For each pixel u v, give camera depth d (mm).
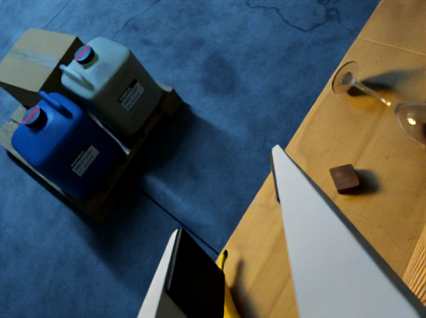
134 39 2478
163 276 142
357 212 624
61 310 1672
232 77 1996
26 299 1766
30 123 1636
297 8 2084
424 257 495
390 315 68
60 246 1845
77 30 2789
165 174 1833
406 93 699
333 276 83
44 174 1639
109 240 1760
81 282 1704
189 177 1774
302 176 123
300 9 2071
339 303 77
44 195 2055
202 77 2075
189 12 2413
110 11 2759
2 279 1874
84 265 1742
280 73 1894
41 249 1878
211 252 1555
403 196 613
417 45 742
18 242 1955
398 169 636
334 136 705
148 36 2440
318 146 706
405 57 737
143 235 1708
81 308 1642
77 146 1666
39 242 1905
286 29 2033
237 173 1694
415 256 509
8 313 1765
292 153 718
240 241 668
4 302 1803
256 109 1834
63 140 1624
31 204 2057
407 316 65
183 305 135
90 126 1696
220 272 163
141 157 1942
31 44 2179
